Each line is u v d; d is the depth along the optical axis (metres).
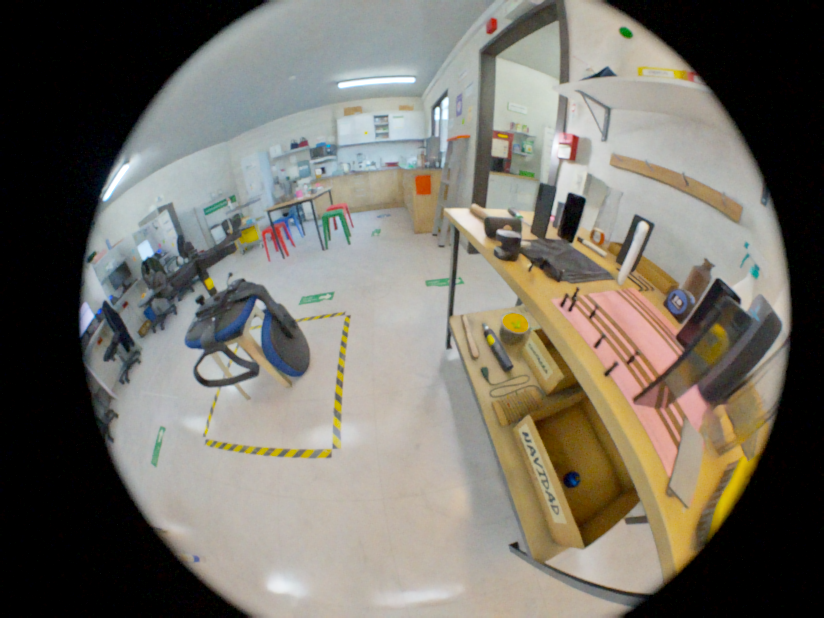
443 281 1.777
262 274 1.985
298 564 0.300
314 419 0.845
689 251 0.289
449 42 0.928
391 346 1.229
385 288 1.693
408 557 0.421
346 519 0.517
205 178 2.037
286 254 2.295
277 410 0.845
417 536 0.494
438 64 1.442
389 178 3.474
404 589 0.305
